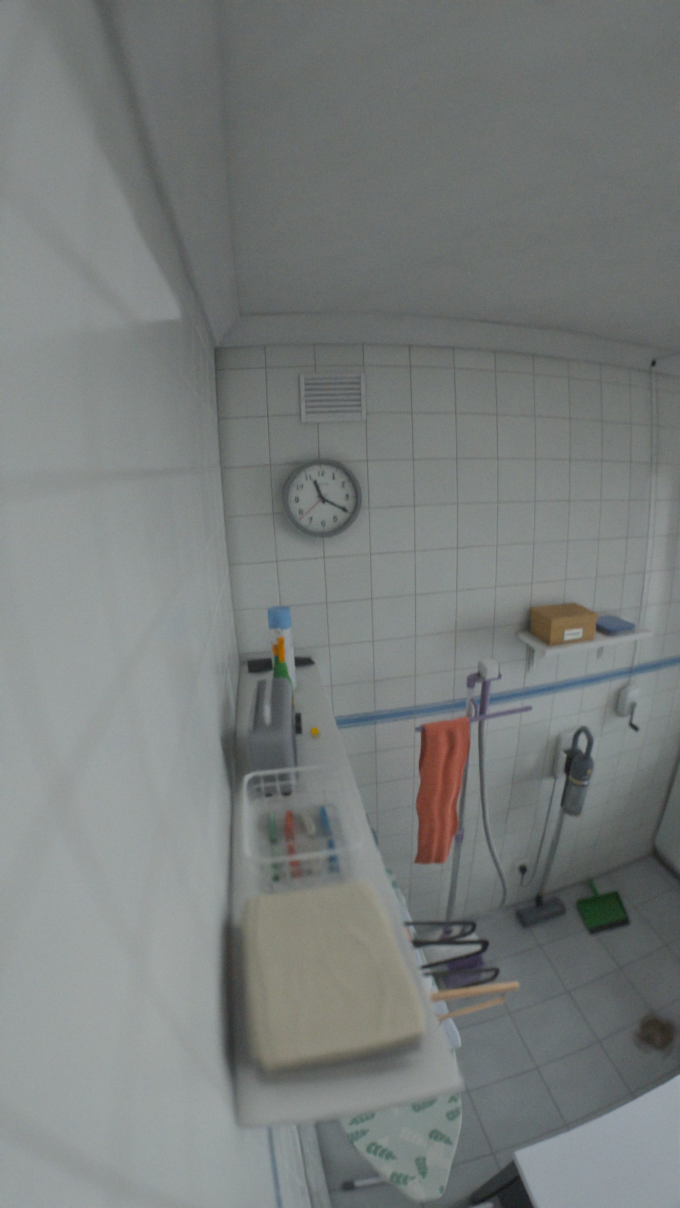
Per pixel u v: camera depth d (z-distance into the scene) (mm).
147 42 222
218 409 1361
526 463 1584
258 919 537
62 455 247
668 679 1975
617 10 198
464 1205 721
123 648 346
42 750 193
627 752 2033
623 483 1679
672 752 2119
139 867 292
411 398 1460
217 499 1244
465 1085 1233
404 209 683
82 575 274
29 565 203
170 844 387
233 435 1388
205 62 295
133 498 407
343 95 384
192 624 689
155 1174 127
